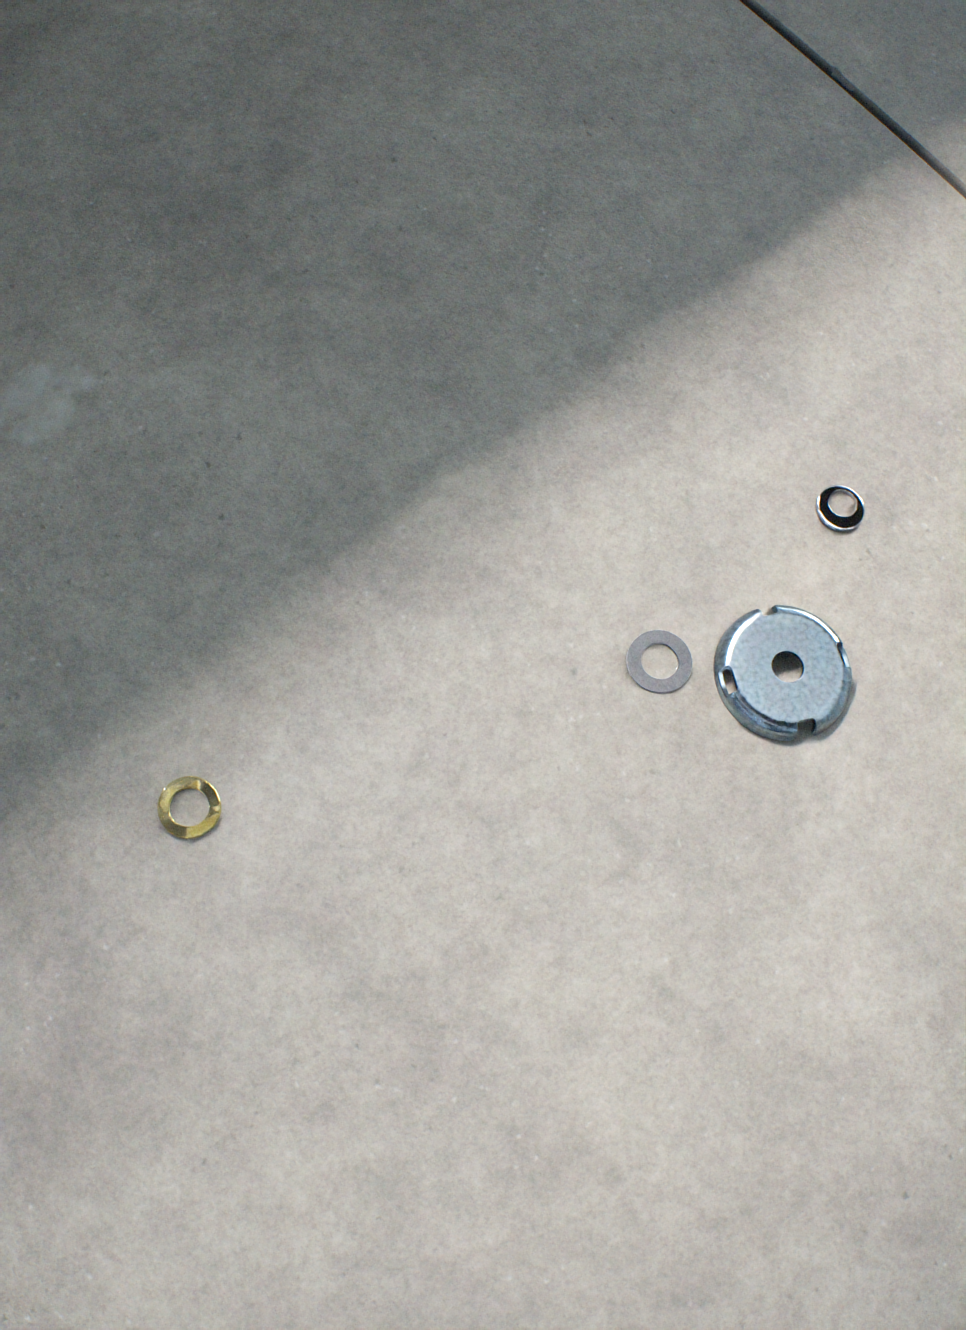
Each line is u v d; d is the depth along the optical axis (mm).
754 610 829
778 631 823
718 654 822
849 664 828
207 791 783
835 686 814
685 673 822
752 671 814
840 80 972
